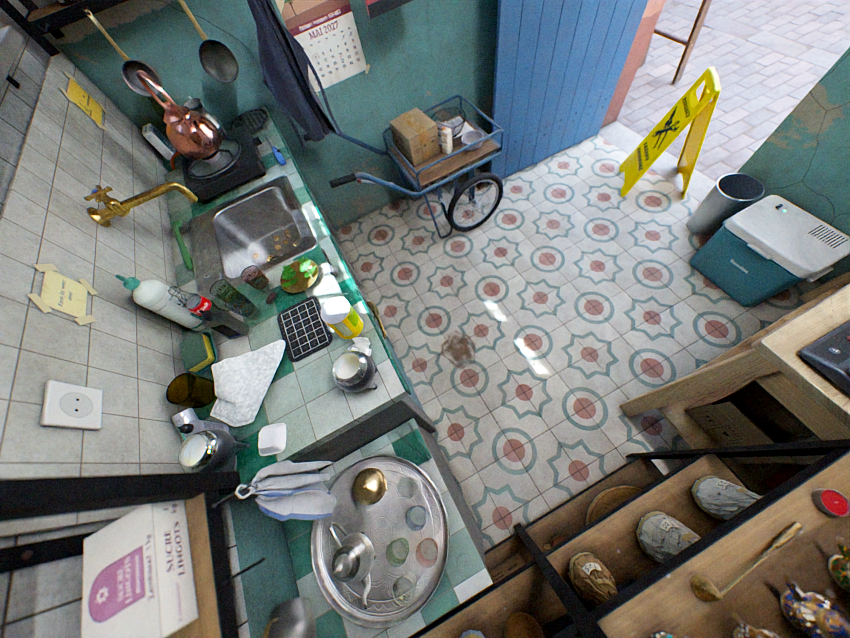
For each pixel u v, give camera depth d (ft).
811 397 2.232
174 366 2.644
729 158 6.349
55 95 2.983
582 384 4.824
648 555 2.464
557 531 3.744
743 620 1.506
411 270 6.353
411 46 5.019
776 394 2.451
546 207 6.526
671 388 3.403
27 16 3.087
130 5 3.442
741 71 7.452
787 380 2.324
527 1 4.374
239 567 2.289
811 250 4.087
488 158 5.392
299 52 3.624
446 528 2.731
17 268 1.861
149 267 2.992
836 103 3.943
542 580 2.627
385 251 6.691
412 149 5.209
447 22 4.991
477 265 6.143
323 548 2.813
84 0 3.032
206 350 2.661
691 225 5.667
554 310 5.453
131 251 2.870
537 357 5.127
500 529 4.162
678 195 6.128
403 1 3.842
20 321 1.733
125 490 1.247
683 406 3.840
